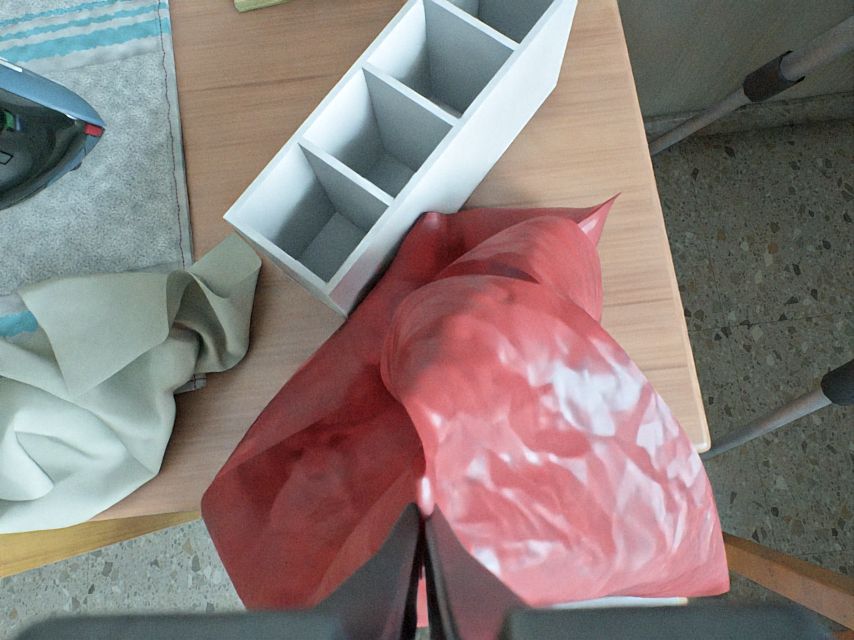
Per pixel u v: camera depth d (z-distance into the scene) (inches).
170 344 11.72
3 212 13.92
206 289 11.35
